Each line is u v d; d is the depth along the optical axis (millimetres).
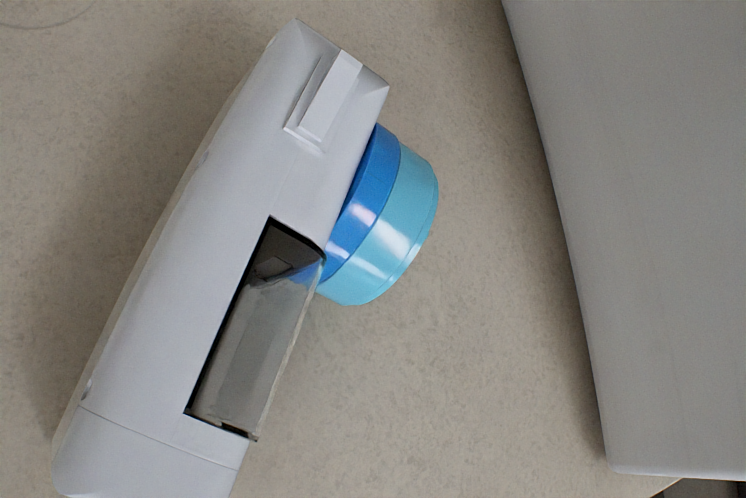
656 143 229
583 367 280
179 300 125
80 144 189
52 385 165
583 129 267
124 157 196
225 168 139
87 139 191
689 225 217
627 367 248
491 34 314
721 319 204
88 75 197
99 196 189
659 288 232
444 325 244
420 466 221
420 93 274
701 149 209
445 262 253
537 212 291
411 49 279
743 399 195
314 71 157
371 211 166
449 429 232
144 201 196
